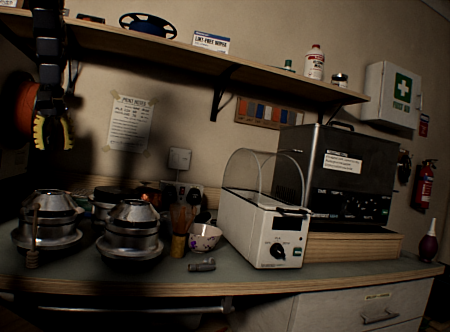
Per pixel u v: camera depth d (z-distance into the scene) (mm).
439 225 1610
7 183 612
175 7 1009
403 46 1402
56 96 497
